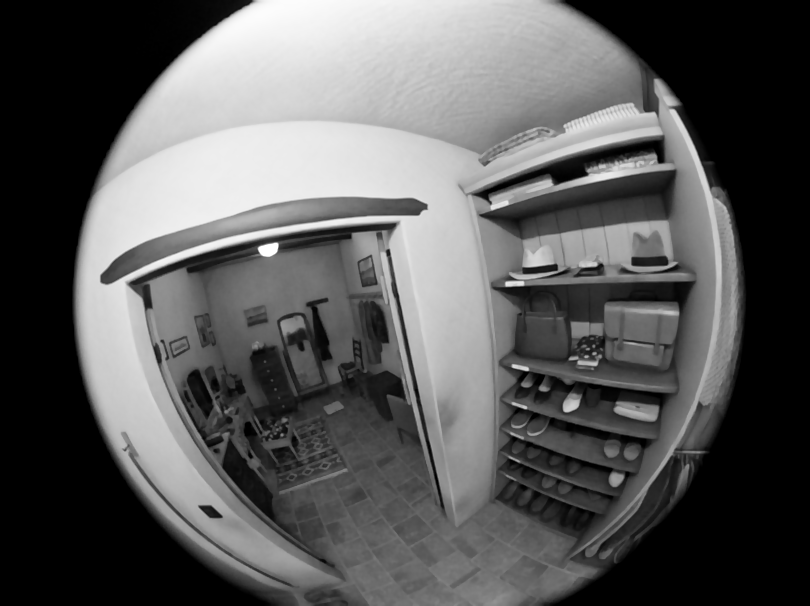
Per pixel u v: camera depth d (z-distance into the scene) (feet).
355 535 3.081
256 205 1.464
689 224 0.577
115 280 0.537
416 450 6.517
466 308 2.827
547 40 0.490
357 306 12.182
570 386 2.724
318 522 3.394
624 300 1.682
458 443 2.845
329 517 3.649
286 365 10.911
